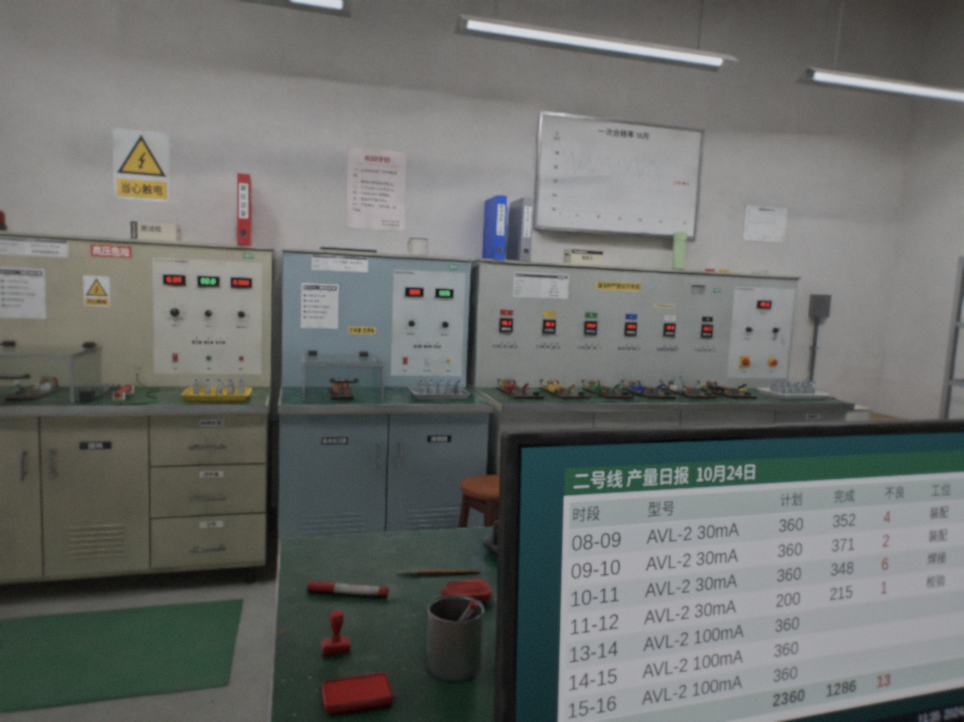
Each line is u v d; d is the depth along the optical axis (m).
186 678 2.154
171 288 2.996
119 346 2.970
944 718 0.661
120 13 3.020
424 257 3.266
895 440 0.623
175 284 2.990
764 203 4.008
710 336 3.743
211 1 3.109
